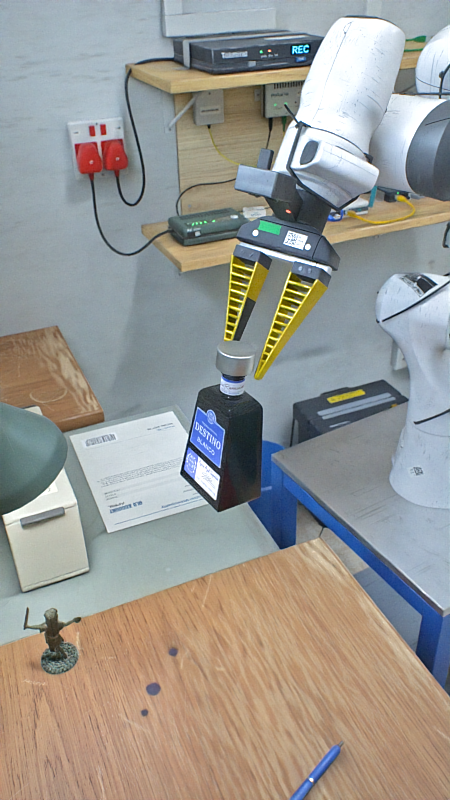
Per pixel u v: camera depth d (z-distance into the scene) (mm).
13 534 973
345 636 932
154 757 801
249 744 810
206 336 1951
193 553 1095
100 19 1470
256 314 1982
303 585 1008
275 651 915
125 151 1585
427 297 1070
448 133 711
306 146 678
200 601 988
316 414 2059
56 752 809
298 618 959
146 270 1783
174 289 1840
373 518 1211
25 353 1623
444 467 1194
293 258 729
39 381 1514
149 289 1812
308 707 847
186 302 1874
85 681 886
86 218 1658
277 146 1749
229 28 1556
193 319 1908
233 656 910
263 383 2114
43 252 1656
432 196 760
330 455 1364
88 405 1427
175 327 1897
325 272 711
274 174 630
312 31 1659
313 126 694
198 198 1732
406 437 1226
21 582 1020
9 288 1666
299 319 726
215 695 864
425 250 2114
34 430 702
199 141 1664
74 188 1614
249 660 905
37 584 1035
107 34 1489
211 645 926
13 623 991
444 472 1198
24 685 884
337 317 2104
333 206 707
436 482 1210
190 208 1736
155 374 1945
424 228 2072
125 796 765
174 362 1950
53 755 806
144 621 962
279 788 768
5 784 781
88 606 1013
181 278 1833
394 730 820
